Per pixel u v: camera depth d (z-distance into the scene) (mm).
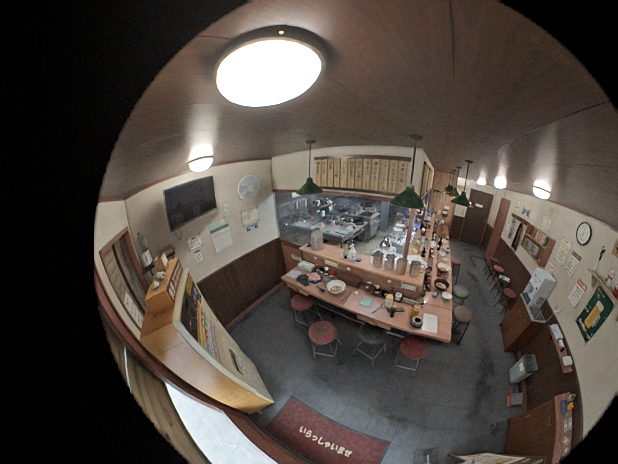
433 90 276
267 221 2242
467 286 3259
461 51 94
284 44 71
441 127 585
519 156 563
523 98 139
